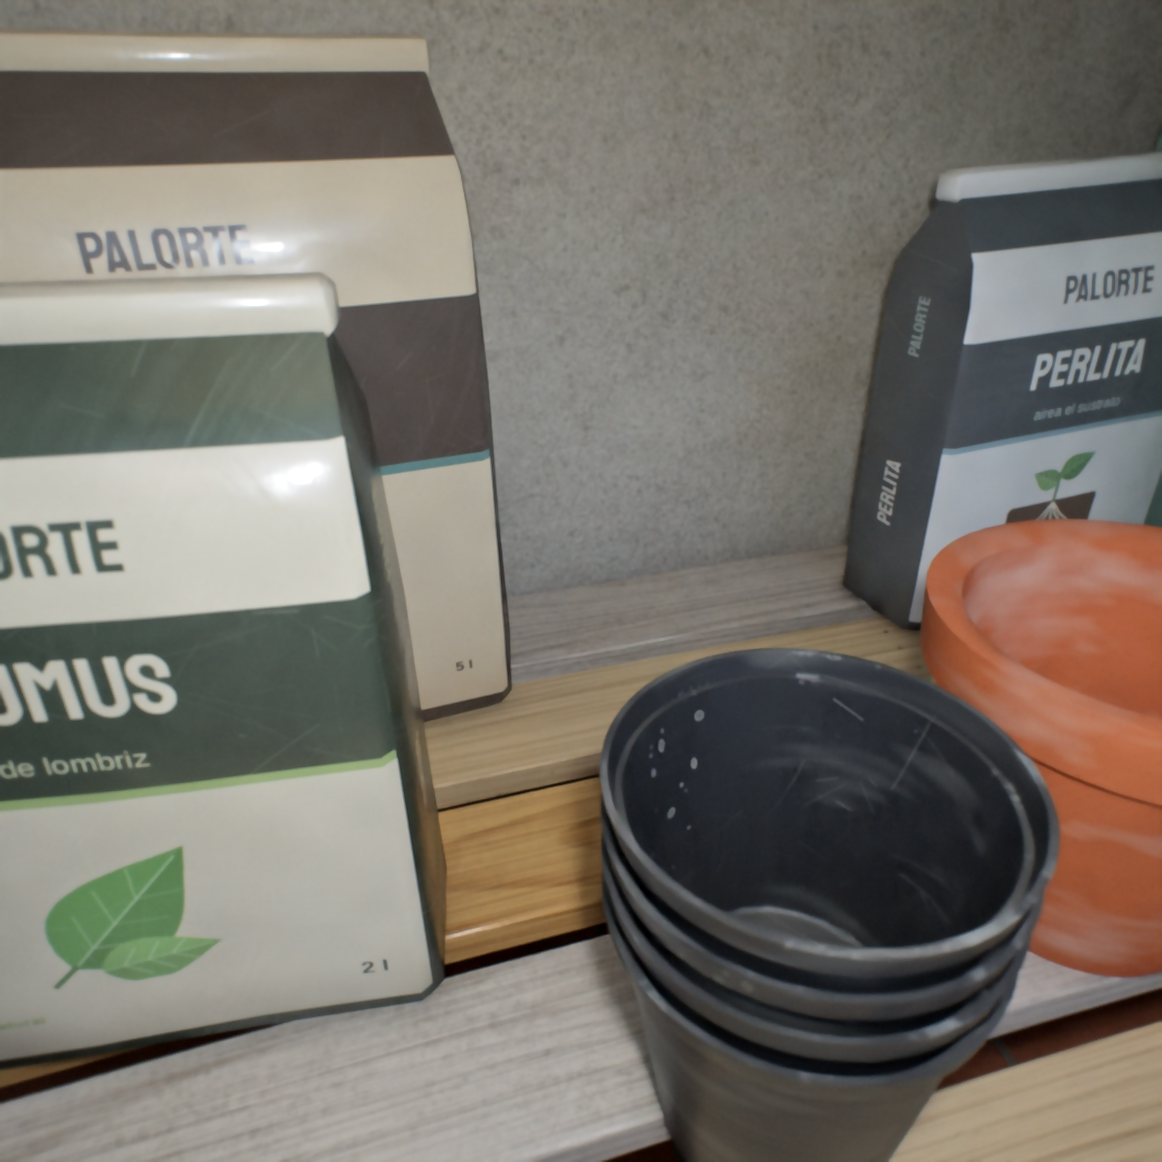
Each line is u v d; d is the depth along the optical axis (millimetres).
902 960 191
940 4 571
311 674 266
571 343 606
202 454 239
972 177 469
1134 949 342
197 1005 330
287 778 283
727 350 642
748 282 621
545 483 651
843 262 635
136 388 241
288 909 313
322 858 303
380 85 382
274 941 320
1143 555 383
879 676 285
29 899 292
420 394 413
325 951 327
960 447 513
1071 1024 525
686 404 653
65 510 236
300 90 371
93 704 260
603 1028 342
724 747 300
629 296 602
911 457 536
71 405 238
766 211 601
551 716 511
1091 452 555
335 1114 317
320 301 244
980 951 200
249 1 471
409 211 378
